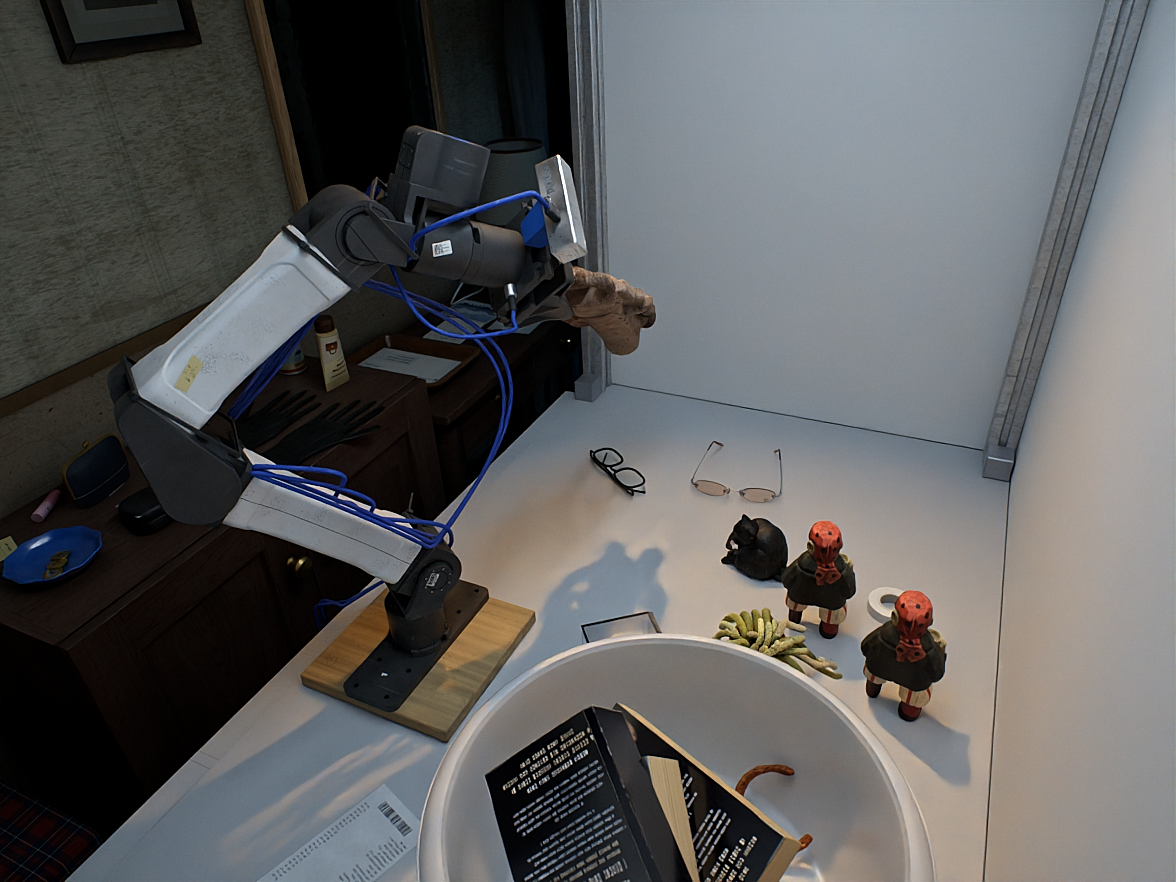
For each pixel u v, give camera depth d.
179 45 1.255
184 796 0.789
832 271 1.207
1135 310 0.599
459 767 0.639
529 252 0.741
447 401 1.617
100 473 1.182
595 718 0.574
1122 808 0.383
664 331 1.385
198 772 0.815
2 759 1.236
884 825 0.610
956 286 1.142
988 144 1.037
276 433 1.331
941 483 1.177
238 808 0.775
